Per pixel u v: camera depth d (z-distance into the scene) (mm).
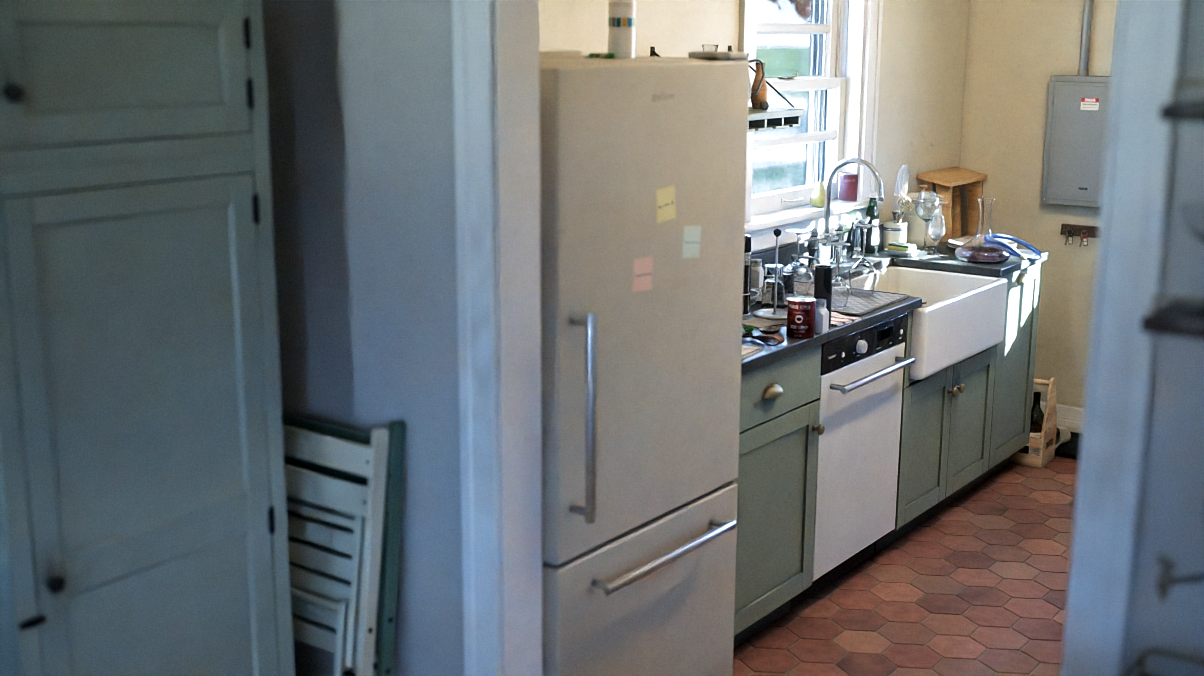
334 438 2937
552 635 3073
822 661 4048
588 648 3165
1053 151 6050
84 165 2372
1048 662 4048
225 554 2744
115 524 2527
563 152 2847
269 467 2797
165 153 2499
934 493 5045
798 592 4258
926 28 5919
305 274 3050
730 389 3525
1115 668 2091
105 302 2448
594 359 2928
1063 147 6021
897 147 5847
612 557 3194
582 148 2896
